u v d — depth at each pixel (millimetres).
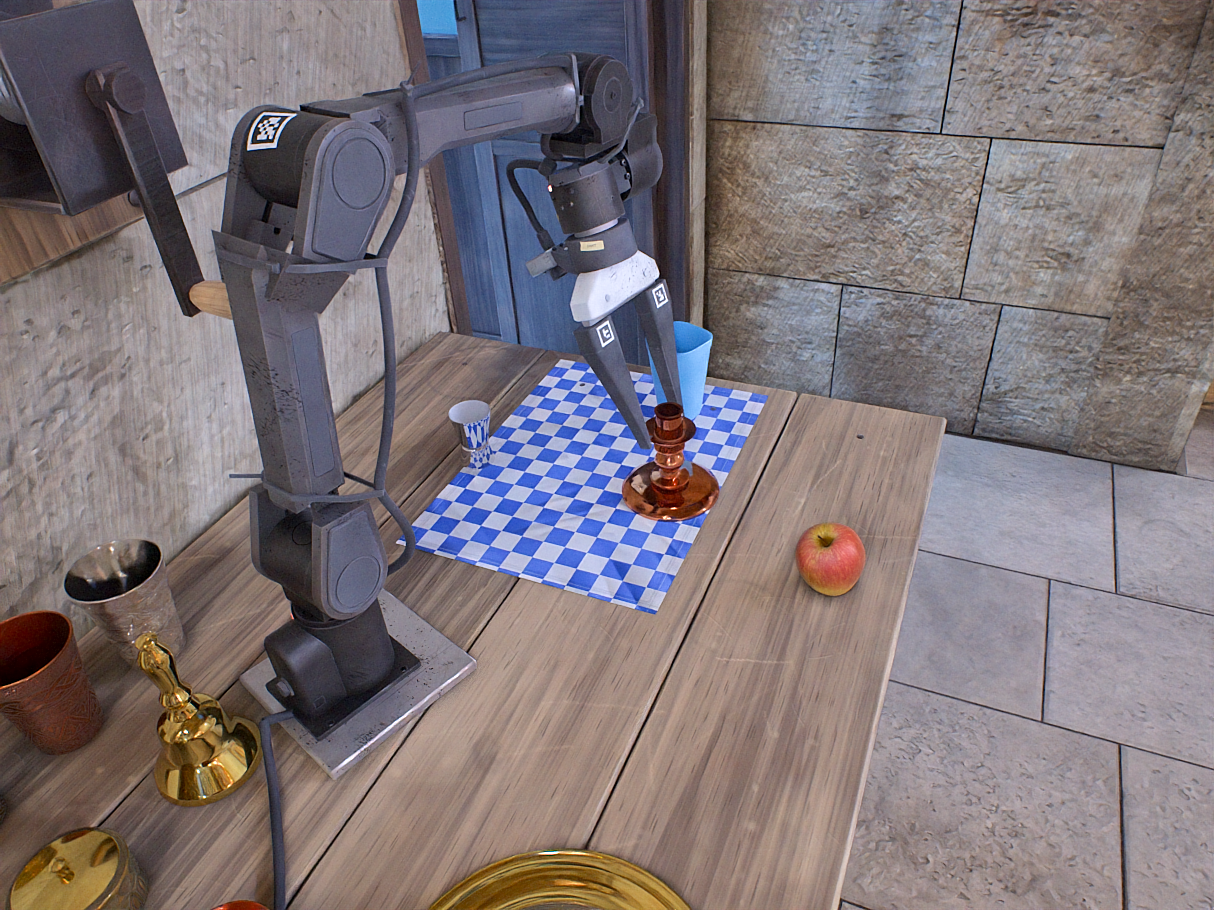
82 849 578
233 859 617
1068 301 2103
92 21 590
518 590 814
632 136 781
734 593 797
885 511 875
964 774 1591
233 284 539
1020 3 1803
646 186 822
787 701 699
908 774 1597
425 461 985
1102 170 1918
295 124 525
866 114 2045
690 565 829
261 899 593
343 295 1068
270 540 649
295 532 646
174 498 892
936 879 1442
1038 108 1898
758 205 2272
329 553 611
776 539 851
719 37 2077
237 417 949
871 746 665
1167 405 2146
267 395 569
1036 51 1839
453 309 1301
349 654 682
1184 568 1969
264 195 557
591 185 755
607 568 830
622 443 990
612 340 801
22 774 683
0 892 607
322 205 517
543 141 730
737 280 2418
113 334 792
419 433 1030
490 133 637
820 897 574
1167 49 1753
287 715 694
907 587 794
